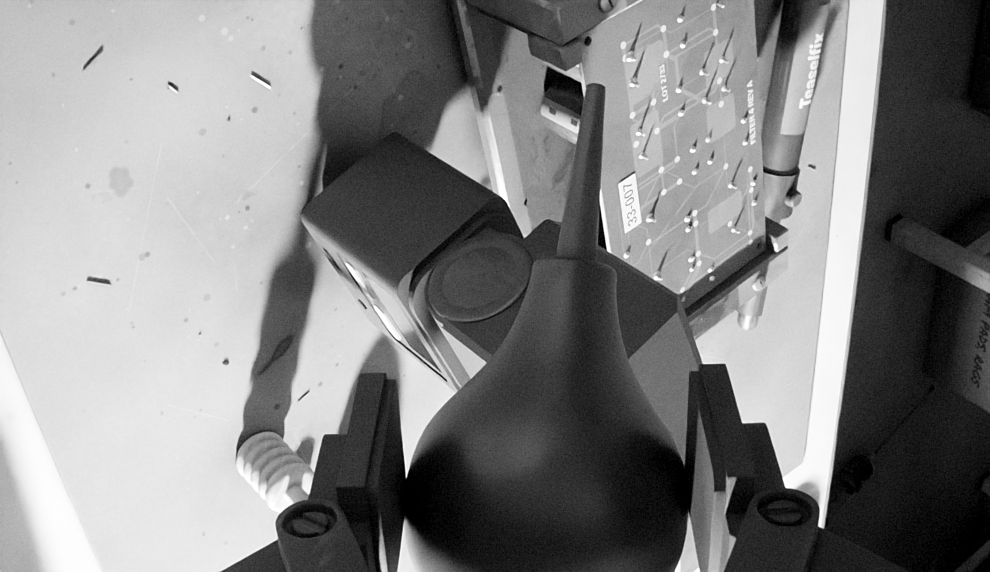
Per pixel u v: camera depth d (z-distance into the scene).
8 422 0.382
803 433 0.719
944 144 2.315
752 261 0.497
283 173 0.402
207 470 0.442
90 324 0.382
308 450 0.469
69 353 0.382
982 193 2.515
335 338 0.451
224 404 0.432
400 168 0.386
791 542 0.195
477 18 0.408
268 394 0.443
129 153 0.363
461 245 0.353
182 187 0.381
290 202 0.410
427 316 0.364
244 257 0.408
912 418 2.811
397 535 0.238
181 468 0.433
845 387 2.514
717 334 0.609
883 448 2.783
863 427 2.660
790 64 0.521
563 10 0.363
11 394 0.378
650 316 0.314
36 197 0.351
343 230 0.377
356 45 0.397
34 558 0.413
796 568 0.189
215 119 0.377
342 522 0.206
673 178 0.440
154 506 0.433
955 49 2.183
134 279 0.385
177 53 0.358
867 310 2.420
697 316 0.482
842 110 0.592
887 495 2.931
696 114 0.431
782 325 0.645
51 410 0.388
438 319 0.341
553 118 0.437
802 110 0.532
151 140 0.366
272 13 0.372
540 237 0.345
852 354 2.466
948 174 2.380
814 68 0.523
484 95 0.427
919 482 3.027
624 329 0.314
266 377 0.439
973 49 2.225
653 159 0.428
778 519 0.201
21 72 0.330
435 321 0.367
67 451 0.399
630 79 0.402
